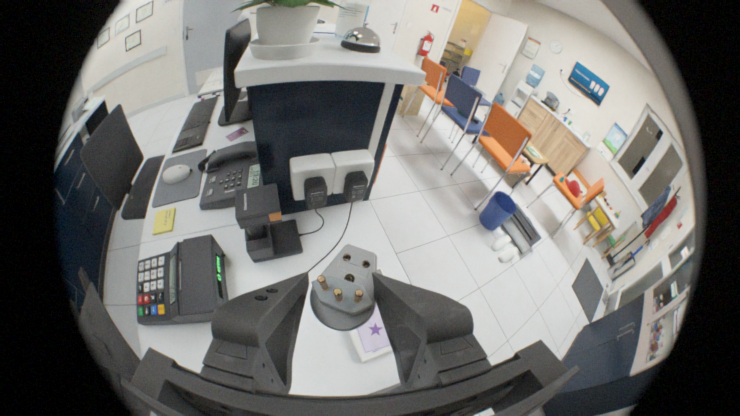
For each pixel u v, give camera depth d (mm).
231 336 51
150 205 397
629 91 1319
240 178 497
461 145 2517
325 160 410
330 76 290
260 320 58
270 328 64
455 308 72
